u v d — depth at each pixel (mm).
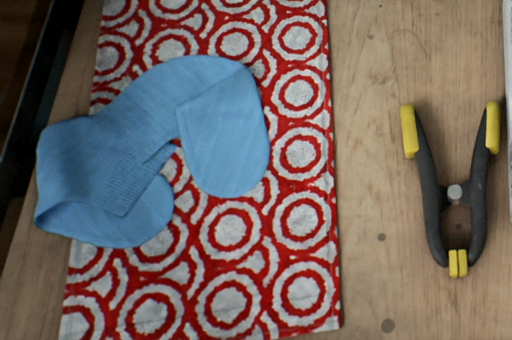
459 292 515
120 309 495
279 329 493
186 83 575
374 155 562
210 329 491
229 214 530
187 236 521
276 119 569
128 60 588
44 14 603
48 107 1133
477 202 525
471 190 530
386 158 561
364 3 630
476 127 578
